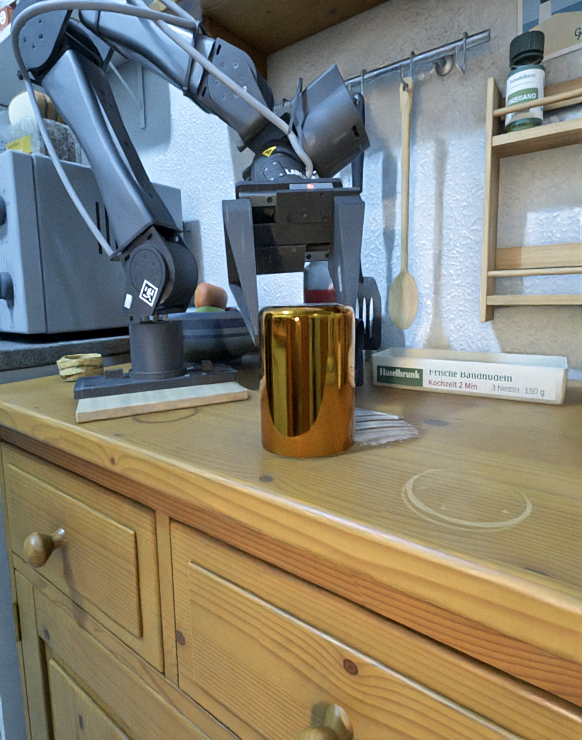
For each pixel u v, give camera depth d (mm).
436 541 204
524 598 175
